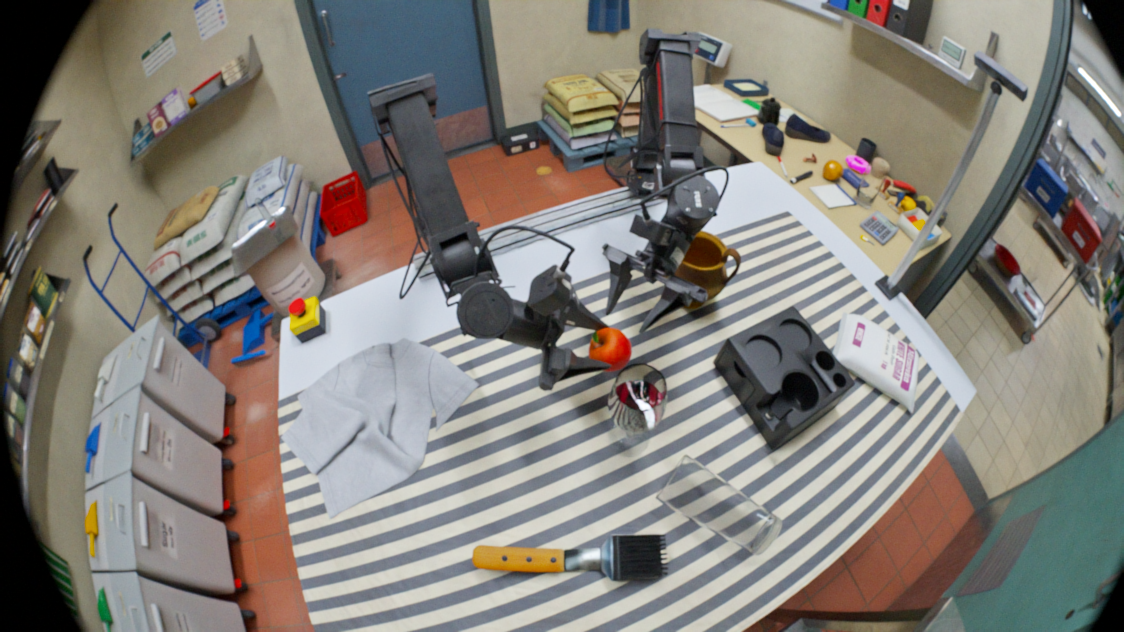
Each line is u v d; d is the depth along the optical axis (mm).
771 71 1553
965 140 823
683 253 555
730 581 463
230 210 1569
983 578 571
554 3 2015
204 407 1192
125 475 575
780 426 541
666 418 620
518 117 2609
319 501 525
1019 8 295
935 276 1161
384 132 476
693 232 549
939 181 1007
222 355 1662
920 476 1232
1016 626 253
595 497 549
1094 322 1631
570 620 441
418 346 705
